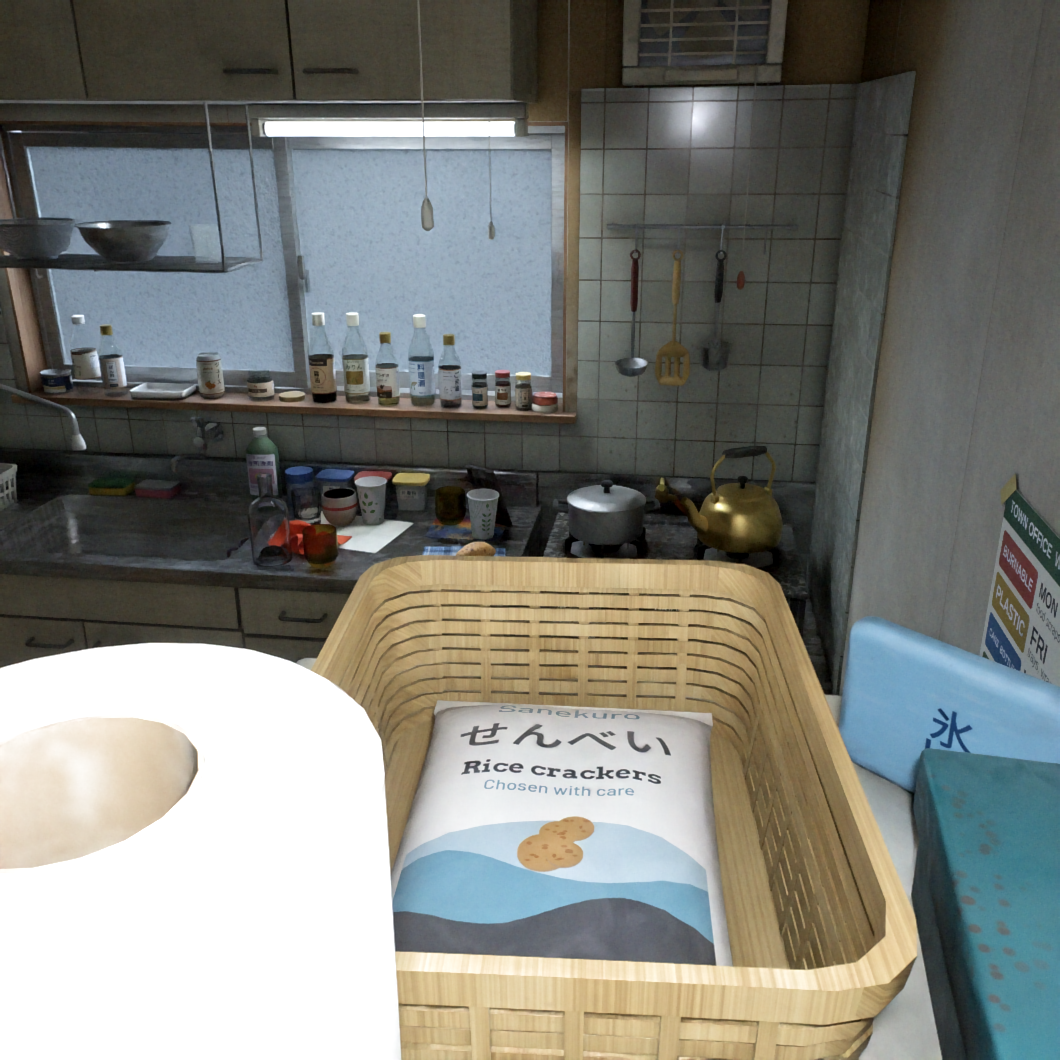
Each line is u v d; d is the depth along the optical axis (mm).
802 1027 302
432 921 395
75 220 2545
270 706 187
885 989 293
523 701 595
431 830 437
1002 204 1209
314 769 169
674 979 293
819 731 414
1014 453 1116
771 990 291
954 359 1379
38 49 2185
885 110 1947
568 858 416
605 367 2603
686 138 2384
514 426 2695
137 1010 127
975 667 491
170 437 2856
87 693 192
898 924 313
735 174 2396
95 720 185
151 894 142
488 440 2720
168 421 2839
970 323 1312
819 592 2459
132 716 185
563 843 423
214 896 142
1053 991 322
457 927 392
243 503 2788
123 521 2859
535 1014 306
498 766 466
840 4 2250
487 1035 309
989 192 1264
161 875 146
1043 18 1110
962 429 1322
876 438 1884
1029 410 1076
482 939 389
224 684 195
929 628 1437
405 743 576
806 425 2580
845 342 2261
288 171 2648
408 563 573
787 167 2374
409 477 2717
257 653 206
